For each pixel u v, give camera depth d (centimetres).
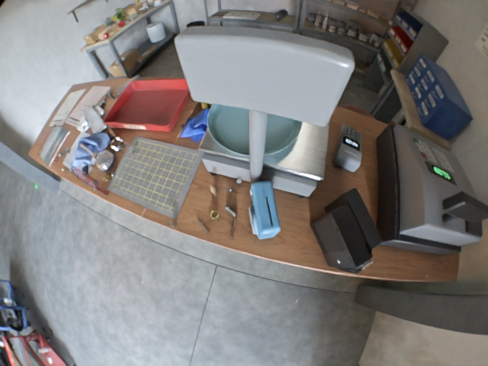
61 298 102.6
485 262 39.1
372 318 115.2
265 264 133.8
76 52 122.2
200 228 48.6
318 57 13.4
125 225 139.6
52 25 61.3
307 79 15.9
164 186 52.2
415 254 45.9
